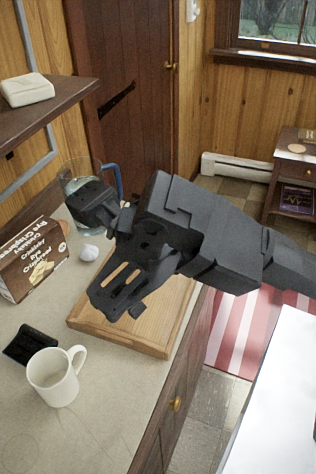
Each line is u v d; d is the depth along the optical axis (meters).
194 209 0.273
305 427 0.642
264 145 2.454
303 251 0.327
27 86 0.662
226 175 2.667
